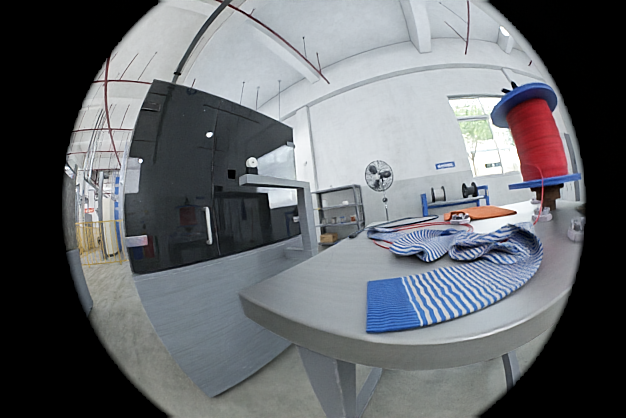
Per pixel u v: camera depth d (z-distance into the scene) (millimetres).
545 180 67
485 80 1462
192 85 2017
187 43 1202
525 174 136
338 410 105
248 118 757
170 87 311
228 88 3326
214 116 638
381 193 3053
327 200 3678
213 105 553
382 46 2477
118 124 1607
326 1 1224
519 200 1464
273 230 1101
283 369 513
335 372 105
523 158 132
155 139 563
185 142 762
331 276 150
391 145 2888
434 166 2486
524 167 134
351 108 3259
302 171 3864
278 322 93
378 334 61
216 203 1626
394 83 2682
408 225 375
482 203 1997
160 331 204
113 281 666
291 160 992
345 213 3465
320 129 3700
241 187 1306
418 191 2679
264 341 560
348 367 125
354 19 1711
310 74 3186
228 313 466
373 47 2553
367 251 219
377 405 243
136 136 266
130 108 1598
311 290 123
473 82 1679
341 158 3458
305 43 2412
